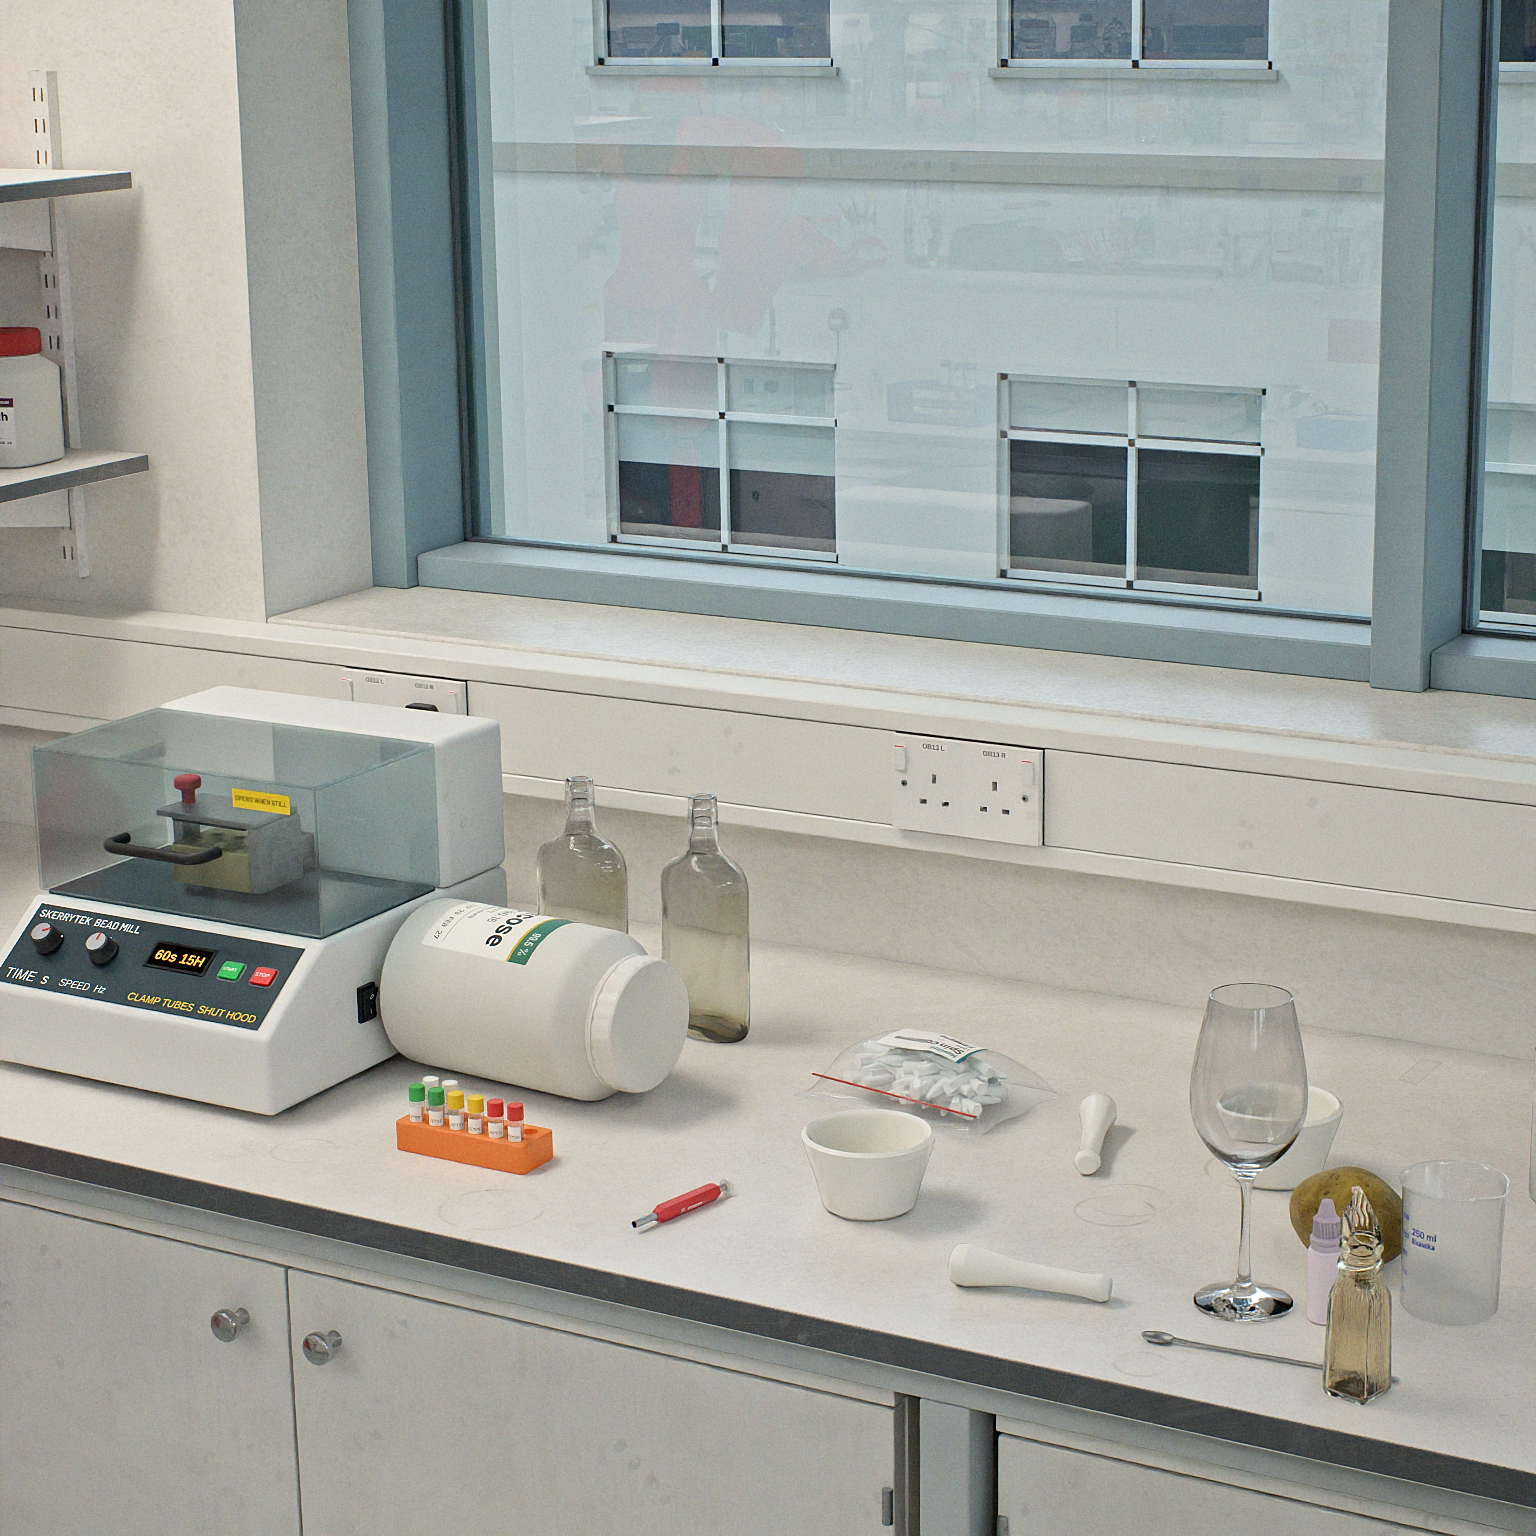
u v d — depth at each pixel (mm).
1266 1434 2113
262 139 3268
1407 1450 2064
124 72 3293
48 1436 2775
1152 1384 2158
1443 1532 2120
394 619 3338
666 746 3070
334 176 3376
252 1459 2657
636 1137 2623
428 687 3183
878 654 3136
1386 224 2857
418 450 3482
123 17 3278
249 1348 2631
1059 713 2907
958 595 3232
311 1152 2601
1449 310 2890
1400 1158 2548
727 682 3051
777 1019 2904
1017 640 3155
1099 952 2952
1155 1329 2244
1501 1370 2168
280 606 3378
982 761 2890
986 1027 2873
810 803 3003
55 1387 2757
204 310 3309
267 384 3319
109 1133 2650
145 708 3391
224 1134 2644
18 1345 2769
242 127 3239
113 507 3429
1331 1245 2229
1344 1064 2763
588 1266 2368
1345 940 2827
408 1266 2495
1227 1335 2232
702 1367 2401
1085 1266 2352
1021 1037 2846
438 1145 2581
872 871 3055
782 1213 2461
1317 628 3052
